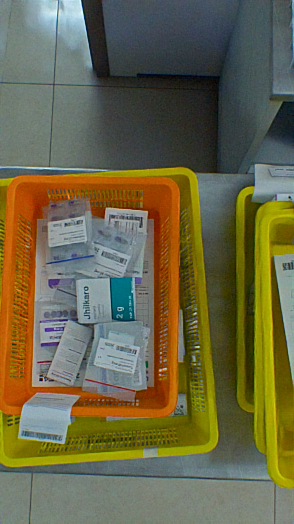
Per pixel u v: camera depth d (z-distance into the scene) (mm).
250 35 1317
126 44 1748
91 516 1777
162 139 1916
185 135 1917
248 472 1056
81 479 1790
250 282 1092
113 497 1784
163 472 1055
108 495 1784
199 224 998
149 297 1021
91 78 1940
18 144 1913
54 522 1775
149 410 910
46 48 1952
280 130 1442
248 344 1078
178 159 1908
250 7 1331
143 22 1633
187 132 1918
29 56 1949
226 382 1074
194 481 1789
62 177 969
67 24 1962
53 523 1775
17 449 991
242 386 986
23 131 1918
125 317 980
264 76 1131
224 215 1111
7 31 1959
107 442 1002
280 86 994
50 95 1933
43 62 1946
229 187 1117
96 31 1672
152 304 1019
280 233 894
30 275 1025
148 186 973
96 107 1928
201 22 1623
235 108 1519
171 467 1056
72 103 1930
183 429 1044
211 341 1083
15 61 1947
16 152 1910
